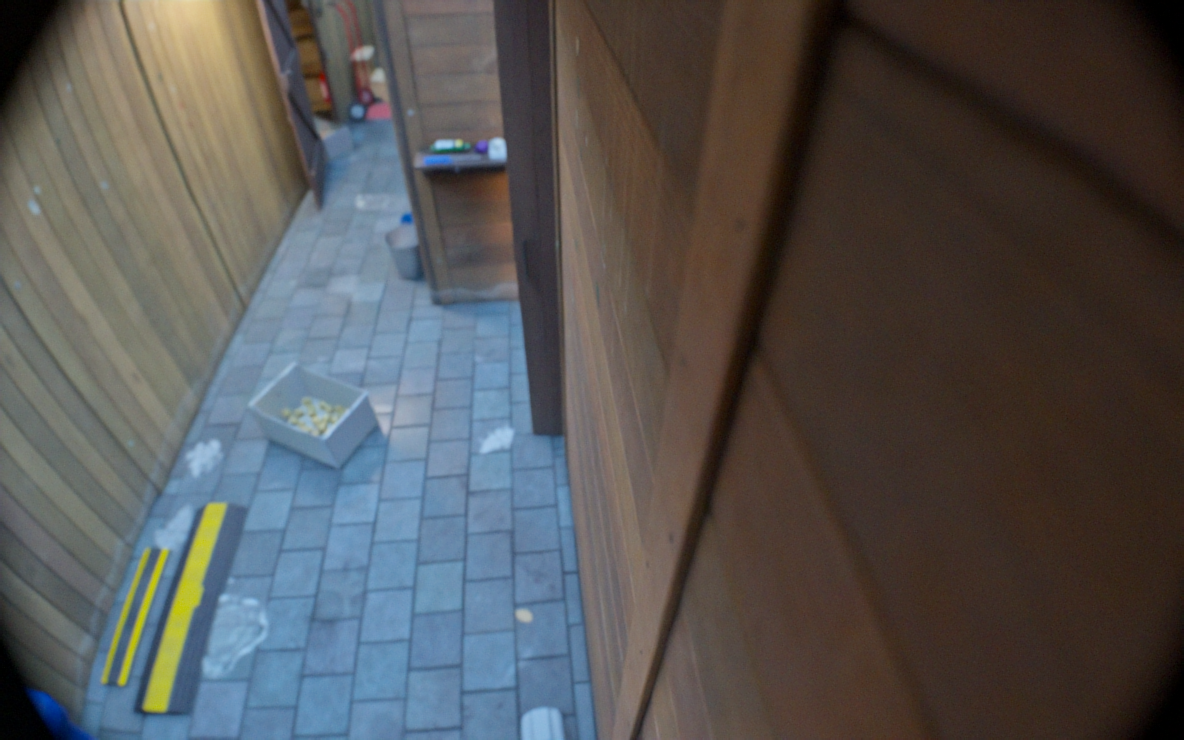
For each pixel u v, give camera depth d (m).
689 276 0.314
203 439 2.725
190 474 2.571
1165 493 0.079
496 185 3.038
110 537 2.100
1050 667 0.103
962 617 0.131
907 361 0.150
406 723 1.872
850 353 0.178
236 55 3.365
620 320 0.659
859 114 0.161
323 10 5.007
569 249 1.473
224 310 3.201
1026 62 0.100
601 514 1.100
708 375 0.292
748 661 0.291
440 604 2.188
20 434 1.676
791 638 0.237
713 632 0.356
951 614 0.135
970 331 0.125
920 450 0.146
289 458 2.665
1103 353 0.091
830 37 0.171
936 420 0.139
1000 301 0.115
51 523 1.782
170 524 2.374
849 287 0.176
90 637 1.886
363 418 2.710
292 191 4.279
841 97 0.169
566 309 1.832
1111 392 0.090
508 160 1.824
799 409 0.217
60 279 1.920
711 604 0.357
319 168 4.422
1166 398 0.079
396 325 3.383
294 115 3.871
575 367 1.564
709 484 0.335
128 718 1.778
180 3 2.691
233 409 2.874
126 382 2.300
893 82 0.143
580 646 2.090
